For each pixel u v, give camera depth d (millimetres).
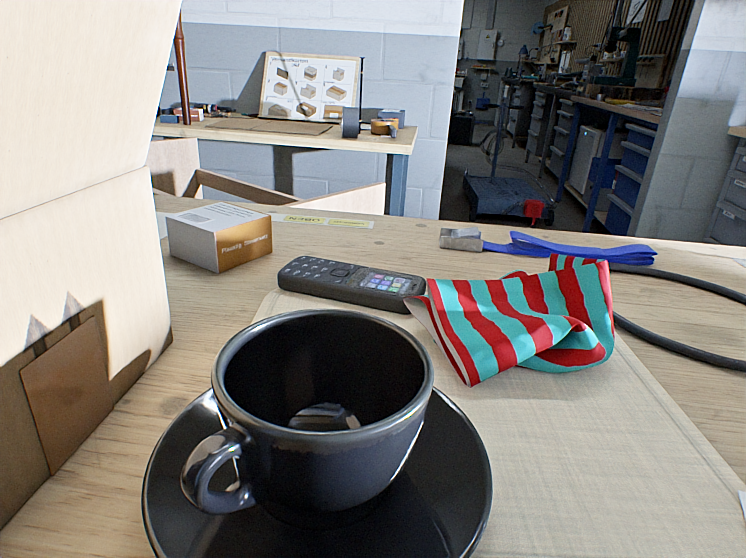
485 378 288
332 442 155
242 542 180
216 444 154
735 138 2186
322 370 238
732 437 270
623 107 2905
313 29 2222
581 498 221
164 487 193
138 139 252
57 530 197
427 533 185
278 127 1972
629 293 440
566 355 301
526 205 3479
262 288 409
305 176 2514
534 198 3663
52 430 217
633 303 422
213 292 398
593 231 3569
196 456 151
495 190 3832
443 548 176
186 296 389
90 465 228
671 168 2273
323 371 238
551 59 7258
